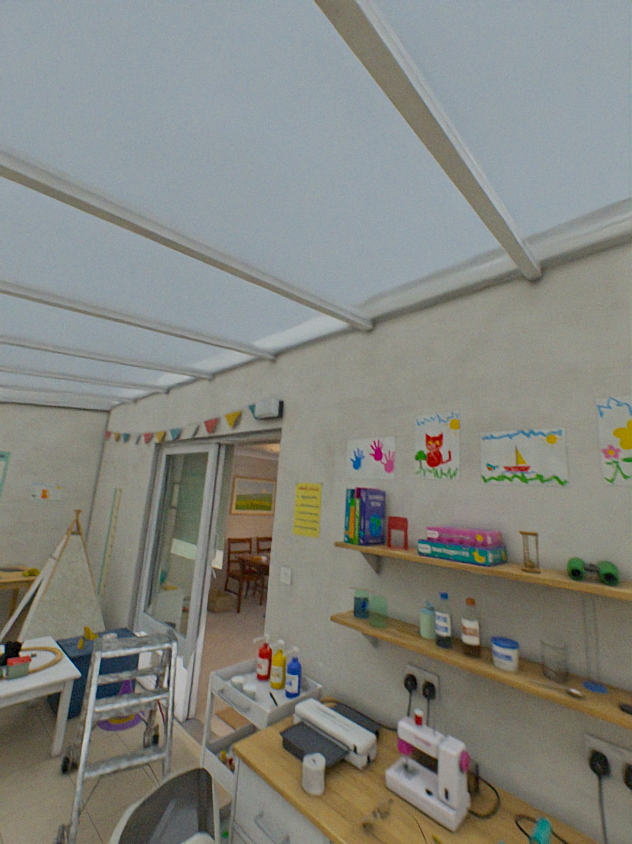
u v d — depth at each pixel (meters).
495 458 1.473
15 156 0.913
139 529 3.544
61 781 2.079
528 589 1.317
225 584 5.622
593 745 1.121
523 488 1.388
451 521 1.546
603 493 1.225
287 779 1.217
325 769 1.272
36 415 4.218
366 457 1.900
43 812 1.879
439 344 1.739
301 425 2.278
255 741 1.392
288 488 2.252
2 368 2.753
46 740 2.397
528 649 1.284
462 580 1.473
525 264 1.383
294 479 2.231
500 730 1.294
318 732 1.412
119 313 1.840
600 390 1.283
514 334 1.515
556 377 1.382
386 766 1.306
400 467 1.757
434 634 1.424
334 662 1.802
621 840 1.052
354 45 0.649
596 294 1.345
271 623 2.136
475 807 1.153
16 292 1.546
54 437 4.325
